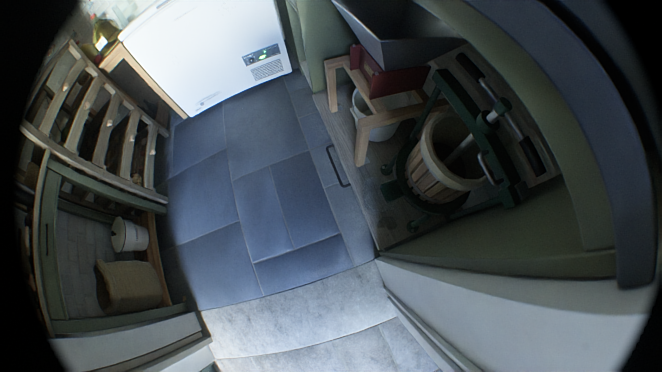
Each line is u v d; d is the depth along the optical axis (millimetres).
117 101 534
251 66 942
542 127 74
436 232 621
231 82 980
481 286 154
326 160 983
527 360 74
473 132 354
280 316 791
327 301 811
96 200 544
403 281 446
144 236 761
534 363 65
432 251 348
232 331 760
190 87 848
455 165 550
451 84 360
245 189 951
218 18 568
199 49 669
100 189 440
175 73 705
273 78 1153
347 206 922
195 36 588
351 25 432
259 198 938
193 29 546
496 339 121
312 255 866
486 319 137
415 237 764
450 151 563
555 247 90
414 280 350
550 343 56
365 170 838
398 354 730
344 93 952
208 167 991
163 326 521
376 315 790
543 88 62
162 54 555
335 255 865
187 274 833
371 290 822
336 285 830
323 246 876
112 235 557
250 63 917
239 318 782
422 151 451
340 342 757
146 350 351
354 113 766
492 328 128
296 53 1014
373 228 775
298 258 863
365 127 560
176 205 935
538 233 134
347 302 809
